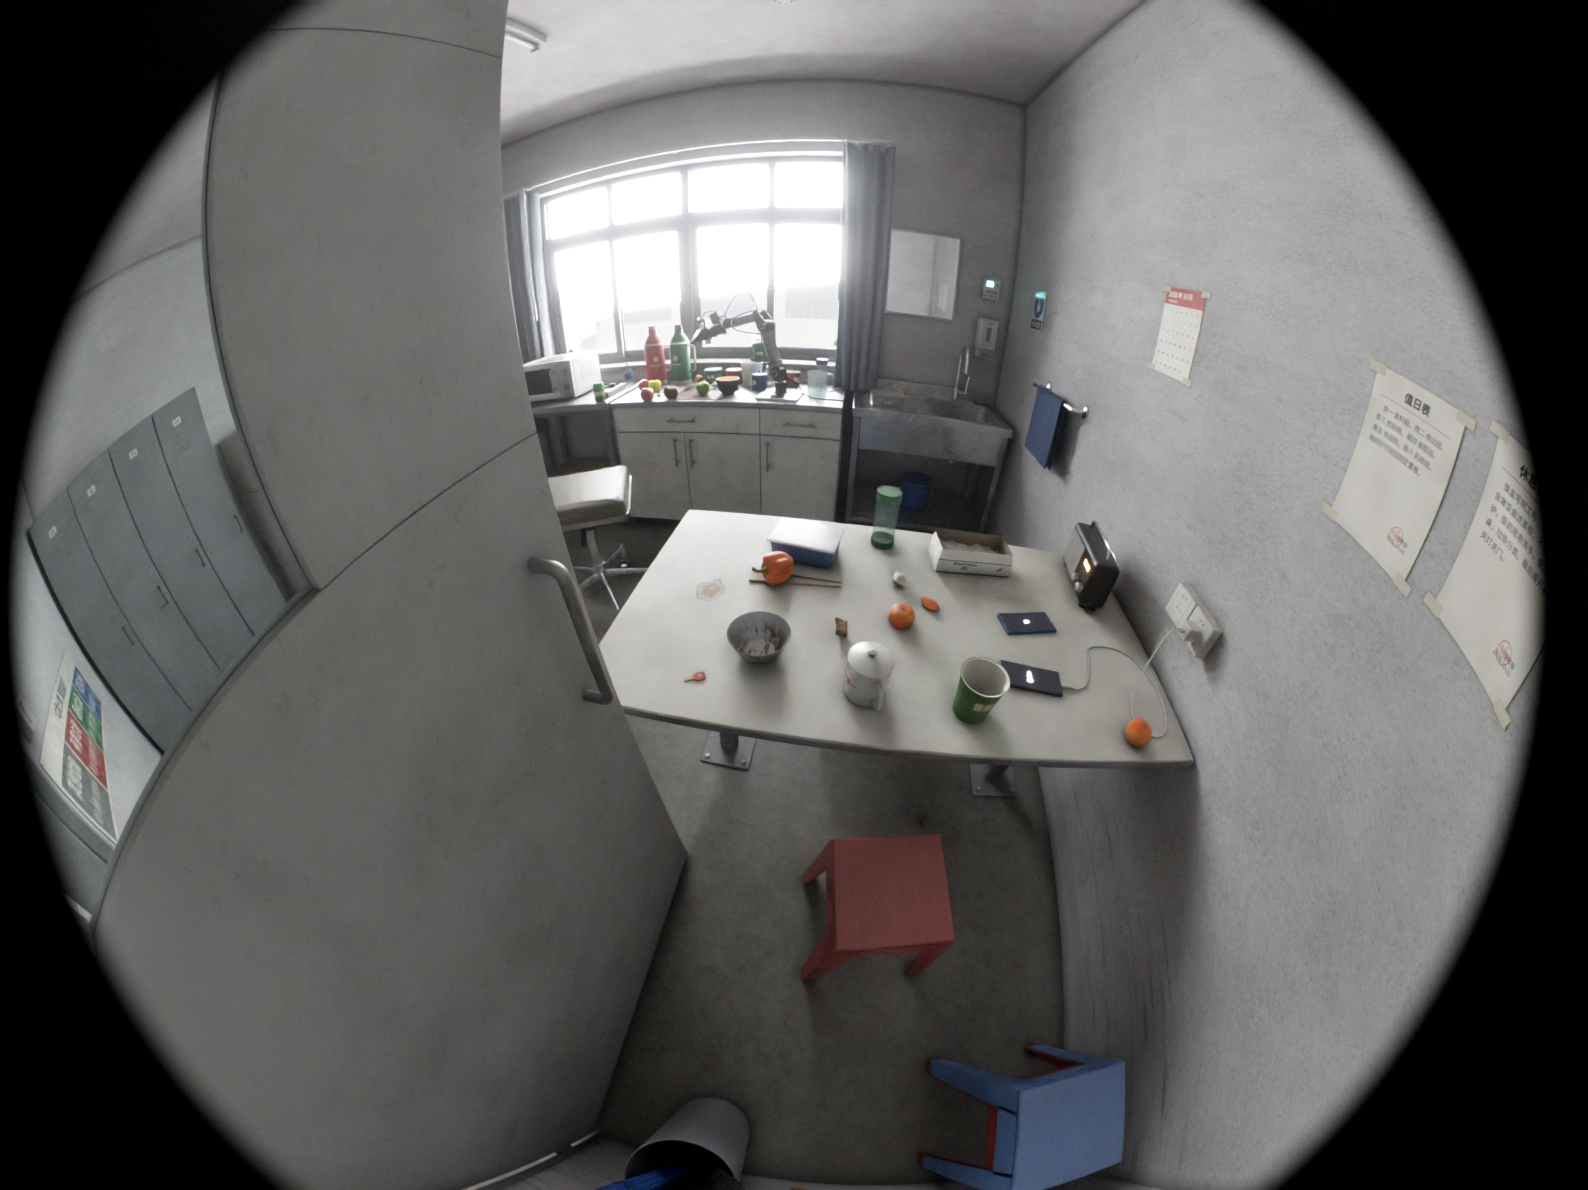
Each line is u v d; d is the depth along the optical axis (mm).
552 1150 377
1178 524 837
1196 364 692
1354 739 268
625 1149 513
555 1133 409
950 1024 833
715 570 1190
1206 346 639
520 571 461
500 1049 358
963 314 2118
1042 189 1325
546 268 2326
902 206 1784
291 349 146
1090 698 837
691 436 2342
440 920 321
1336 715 319
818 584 1139
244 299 93
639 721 1678
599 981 686
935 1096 665
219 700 131
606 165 1680
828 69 1202
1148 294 823
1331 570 360
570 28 620
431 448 305
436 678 348
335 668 234
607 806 729
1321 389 325
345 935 197
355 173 120
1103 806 1004
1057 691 846
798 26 816
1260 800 456
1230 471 631
